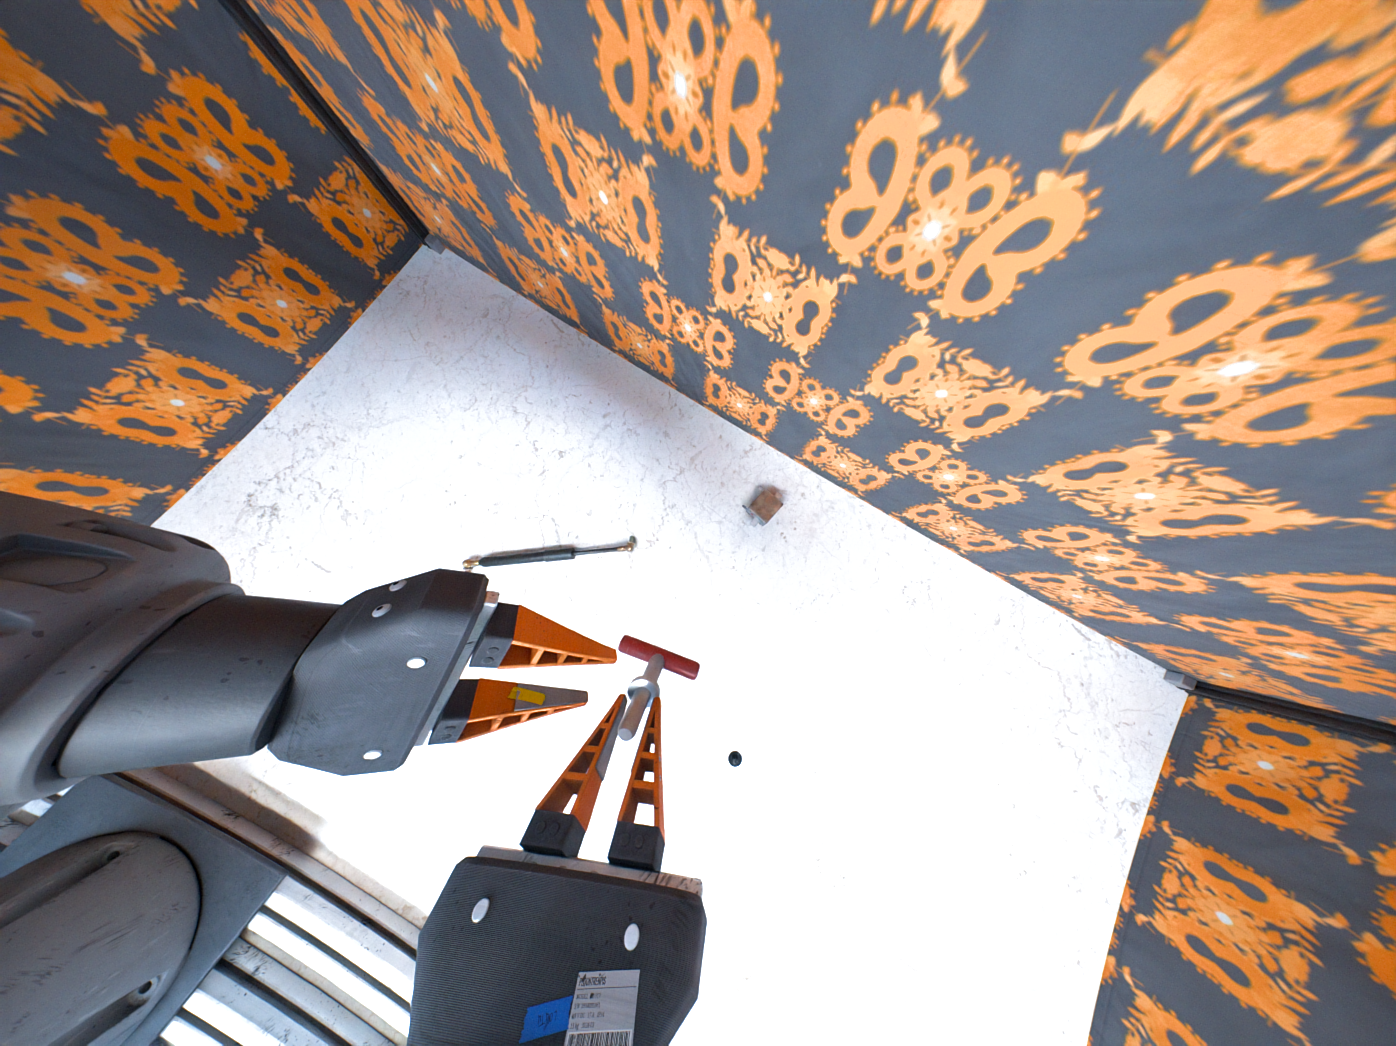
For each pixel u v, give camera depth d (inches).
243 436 22.58
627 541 22.48
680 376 22.04
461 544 22.10
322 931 17.76
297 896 18.10
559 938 4.90
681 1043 18.87
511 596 21.73
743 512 23.02
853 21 6.99
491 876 5.50
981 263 8.89
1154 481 11.70
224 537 21.74
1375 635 13.26
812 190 9.43
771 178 9.72
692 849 20.04
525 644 6.21
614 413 23.75
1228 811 19.25
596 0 8.89
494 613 6.23
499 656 6.10
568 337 24.45
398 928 18.79
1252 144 6.22
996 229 8.25
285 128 18.55
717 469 23.40
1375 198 6.25
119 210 16.44
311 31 15.38
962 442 14.21
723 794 20.49
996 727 21.58
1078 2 5.90
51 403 17.50
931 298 10.12
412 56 13.32
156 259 17.52
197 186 17.45
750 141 9.30
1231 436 9.68
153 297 17.91
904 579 22.72
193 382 20.01
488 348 24.11
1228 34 5.67
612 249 15.49
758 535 22.83
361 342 23.84
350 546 21.87
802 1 7.14
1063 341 9.47
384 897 19.34
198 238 18.04
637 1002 4.44
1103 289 8.27
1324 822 17.41
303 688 4.82
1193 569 14.22
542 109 11.91
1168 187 6.82
